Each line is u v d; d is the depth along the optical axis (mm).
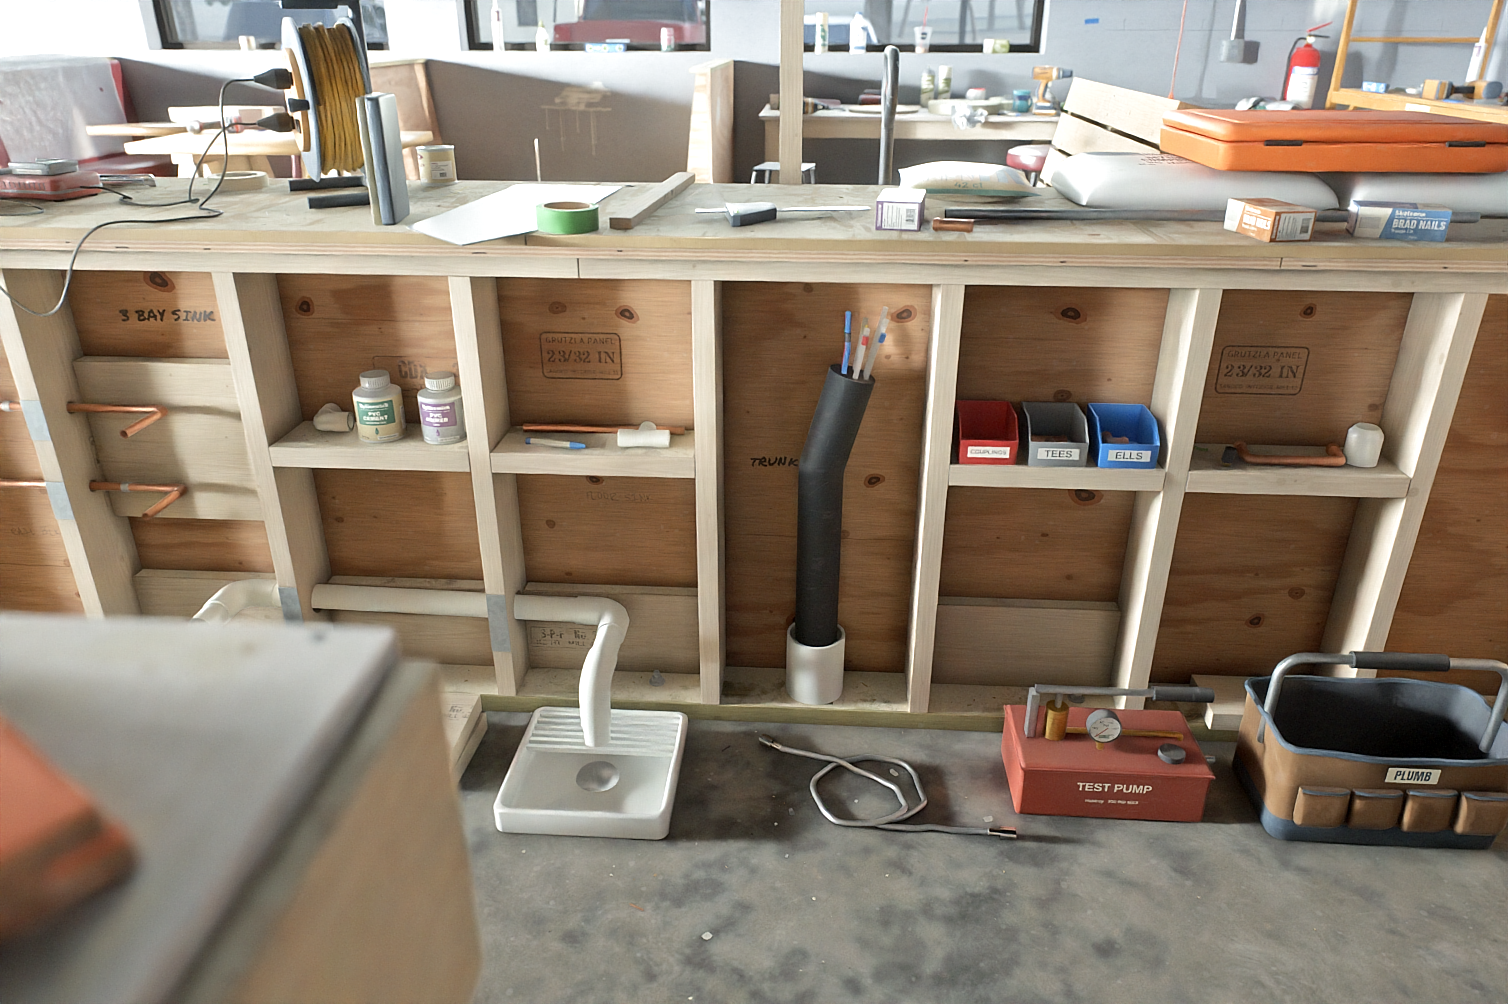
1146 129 2302
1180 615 2063
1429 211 1611
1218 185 1818
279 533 1959
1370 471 1793
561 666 2164
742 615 2129
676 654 2133
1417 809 1694
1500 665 1711
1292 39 5521
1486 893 1664
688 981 1508
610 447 1886
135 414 1989
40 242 1727
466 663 2177
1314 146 1755
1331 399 1864
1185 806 1793
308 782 403
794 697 2070
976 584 2065
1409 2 5415
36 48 5959
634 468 1855
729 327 1882
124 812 371
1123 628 2014
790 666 2054
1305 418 1881
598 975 1518
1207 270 1649
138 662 457
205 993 319
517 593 2093
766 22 5654
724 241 1650
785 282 1841
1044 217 1793
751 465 1991
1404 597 2015
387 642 475
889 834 1782
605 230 1701
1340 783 1709
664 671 2152
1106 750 1815
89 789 382
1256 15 5486
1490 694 2091
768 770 1933
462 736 1920
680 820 1812
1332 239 1643
